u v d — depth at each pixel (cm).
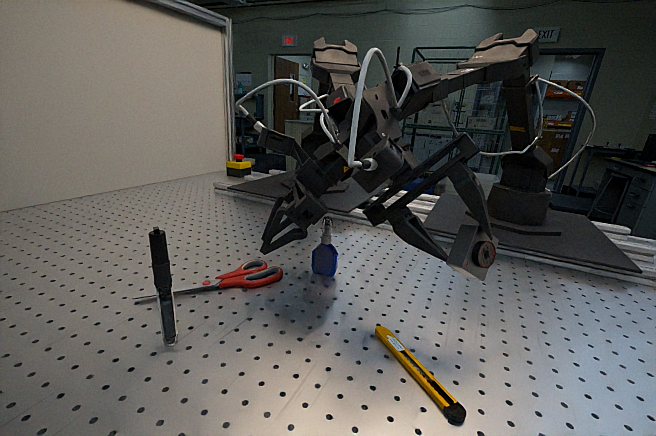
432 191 340.2
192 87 109.8
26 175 74.0
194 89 110.7
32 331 36.6
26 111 71.7
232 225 73.1
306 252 61.4
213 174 122.7
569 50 469.9
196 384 31.2
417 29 544.5
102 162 88.4
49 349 34.5
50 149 77.1
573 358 38.1
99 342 35.6
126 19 86.6
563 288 54.4
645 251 67.4
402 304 46.7
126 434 26.1
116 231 65.1
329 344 37.7
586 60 895.2
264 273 51.2
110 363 32.9
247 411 28.8
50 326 37.6
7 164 70.6
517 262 63.3
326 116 40.2
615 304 50.5
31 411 27.5
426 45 545.7
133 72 91.0
